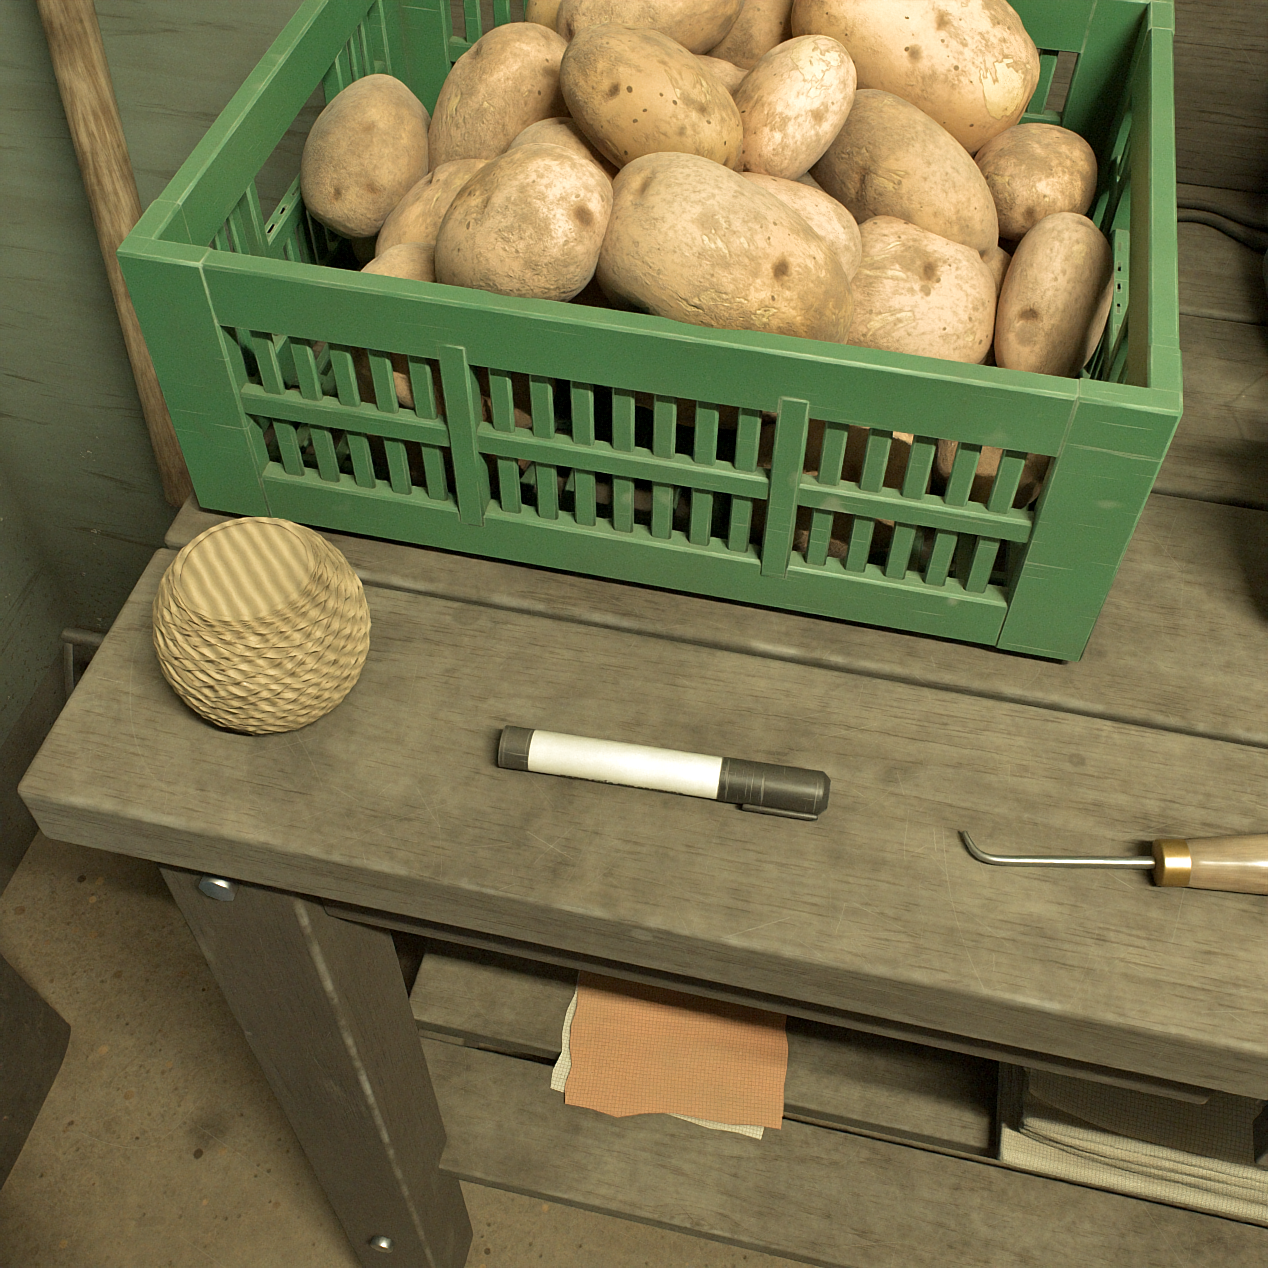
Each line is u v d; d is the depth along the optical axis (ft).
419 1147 3.249
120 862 4.961
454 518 2.047
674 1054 3.669
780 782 1.820
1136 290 1.847
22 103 3.337
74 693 1.975
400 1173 3.116
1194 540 2.159
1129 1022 1.679
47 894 4.883
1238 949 1.736
